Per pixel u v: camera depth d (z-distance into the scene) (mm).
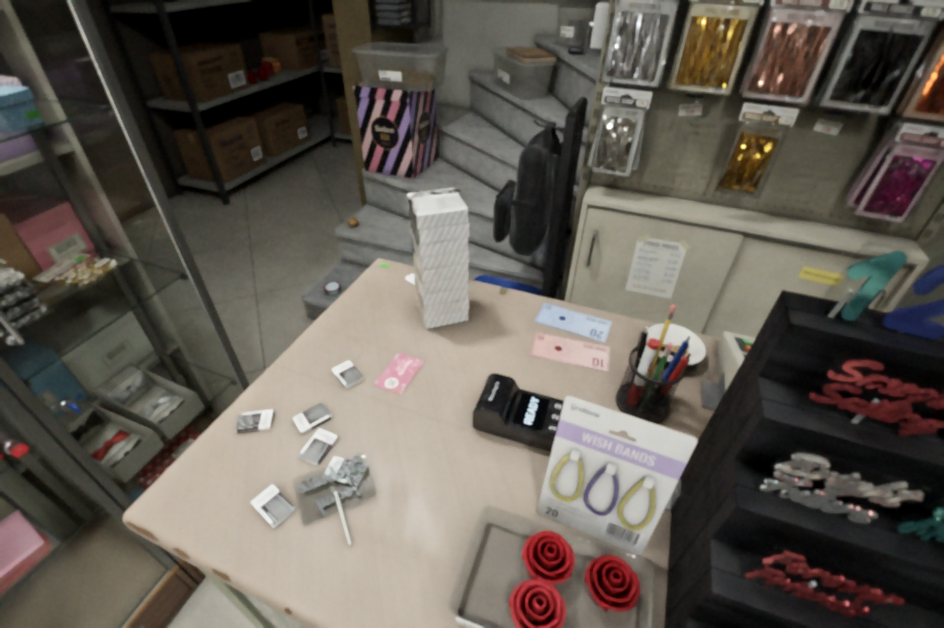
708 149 1307
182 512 587
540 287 2052
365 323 885
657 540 562
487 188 2235
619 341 847
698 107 1253
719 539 419
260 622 822
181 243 1006
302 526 575
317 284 2272
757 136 1139
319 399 737
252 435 682
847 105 1033
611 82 1197
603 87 1311
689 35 1068
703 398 738
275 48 3666
